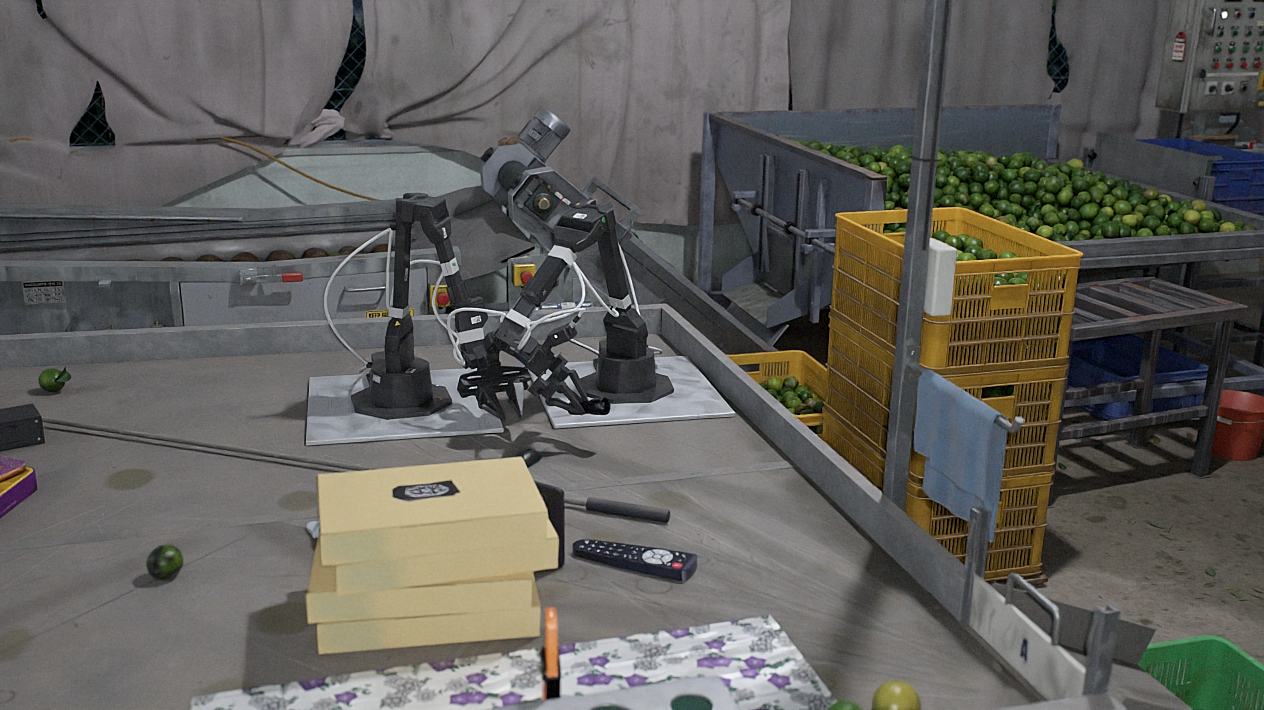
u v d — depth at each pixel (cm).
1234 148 581.4
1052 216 429.6
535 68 534.0
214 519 214.8
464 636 178.0
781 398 421.1
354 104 523.8
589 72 540.0
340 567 169.9
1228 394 442.2
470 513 174.4
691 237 585.1
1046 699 167.3
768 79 566.5
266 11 495.4
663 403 269.1
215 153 509.5
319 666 172.0
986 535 180.4
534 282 248.4
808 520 217.8
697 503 223.7
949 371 313.7
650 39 543.6
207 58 495.4
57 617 183.5
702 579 197.0
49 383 269.9
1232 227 436.7
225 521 213.9
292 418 260.3
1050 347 322.7
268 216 455.5
